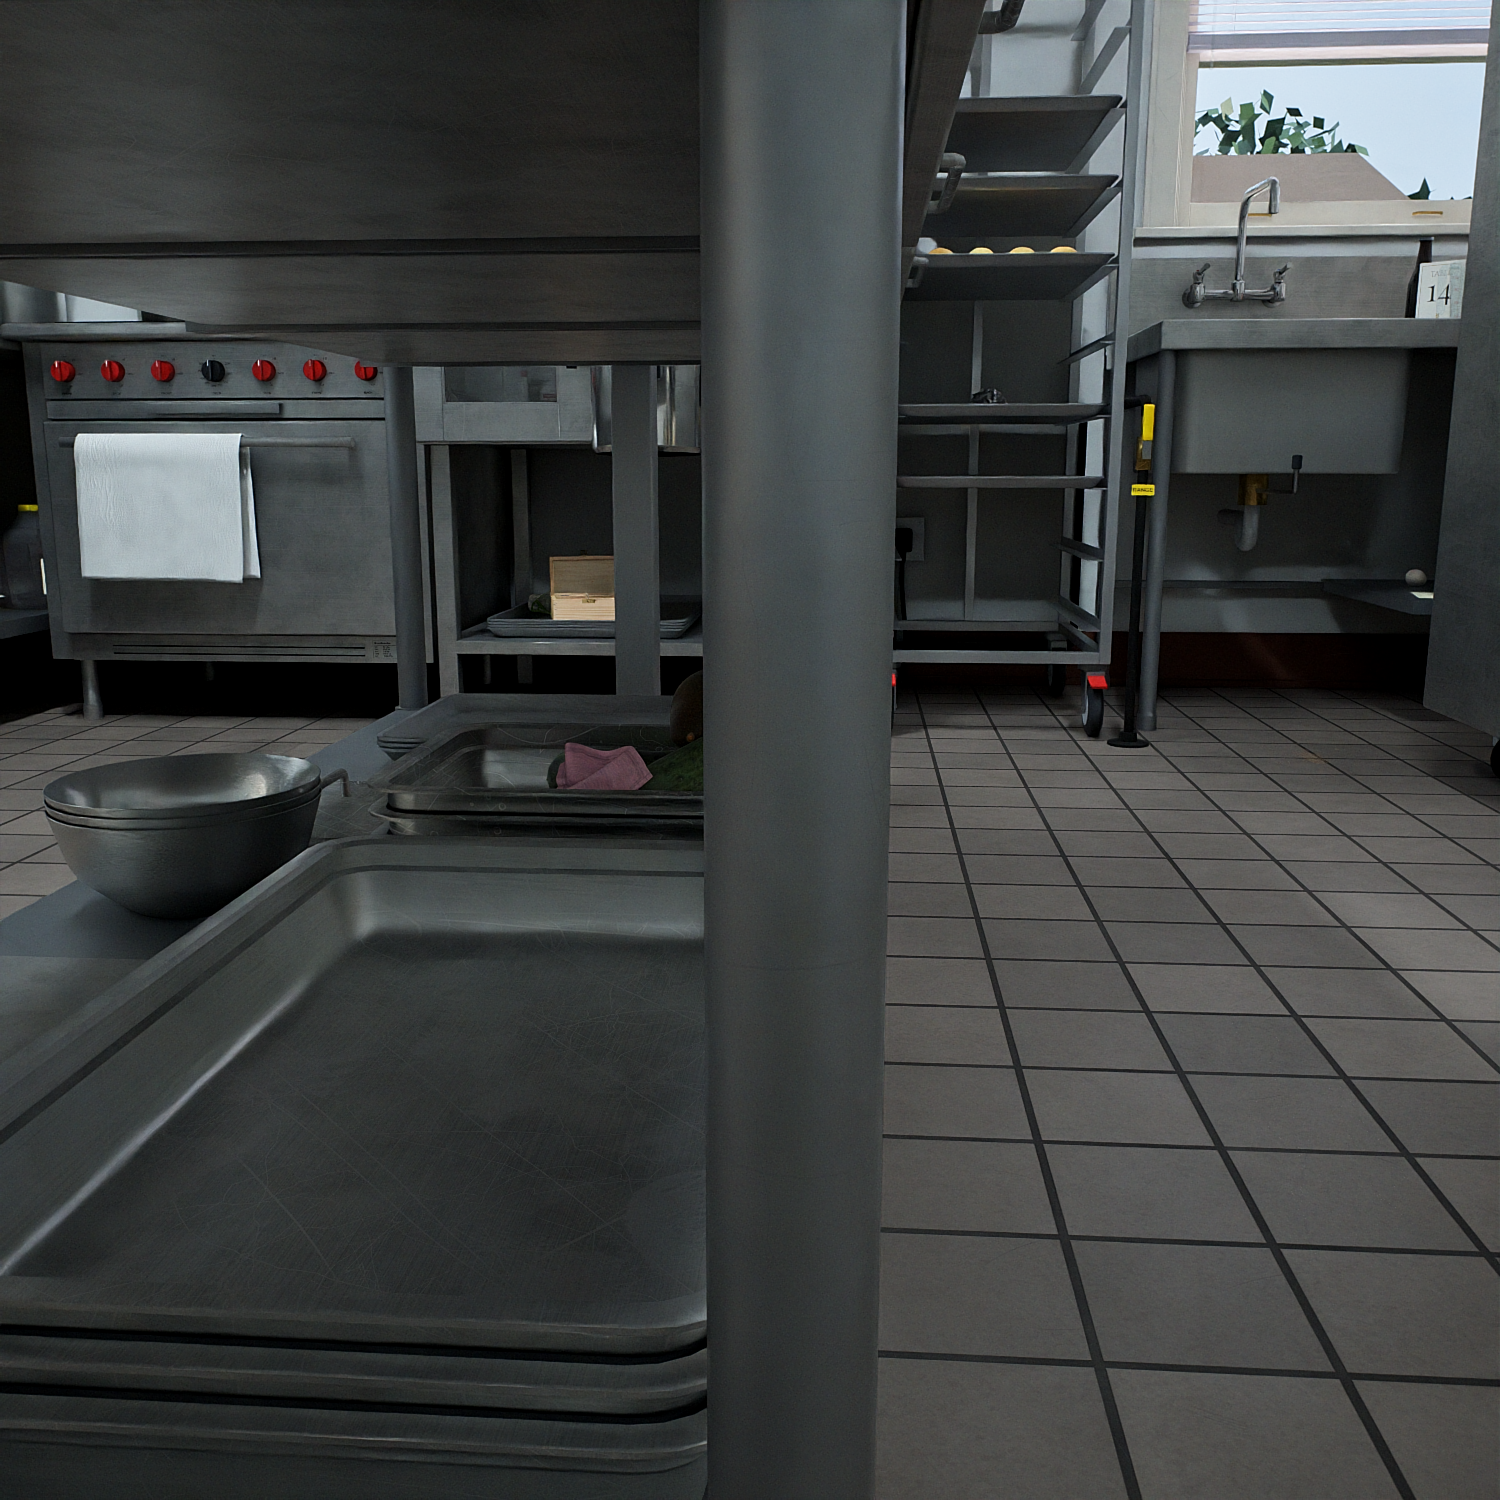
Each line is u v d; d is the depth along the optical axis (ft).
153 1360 1.360
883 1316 3.285
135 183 2.216
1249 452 10.283
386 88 1.660
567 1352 1.376
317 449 10.207
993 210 10.438
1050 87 11.835
